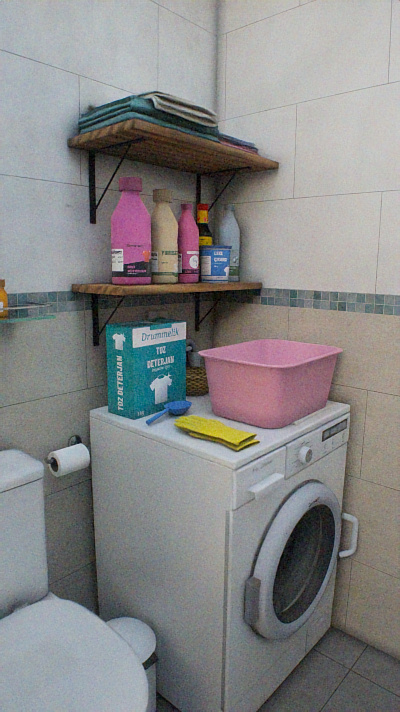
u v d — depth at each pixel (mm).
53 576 1446
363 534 1549
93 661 965
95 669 945
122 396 1336
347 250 1456
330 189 1464
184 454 1153
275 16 1499
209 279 1543
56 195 1285
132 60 1405
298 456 1265
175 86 1547
